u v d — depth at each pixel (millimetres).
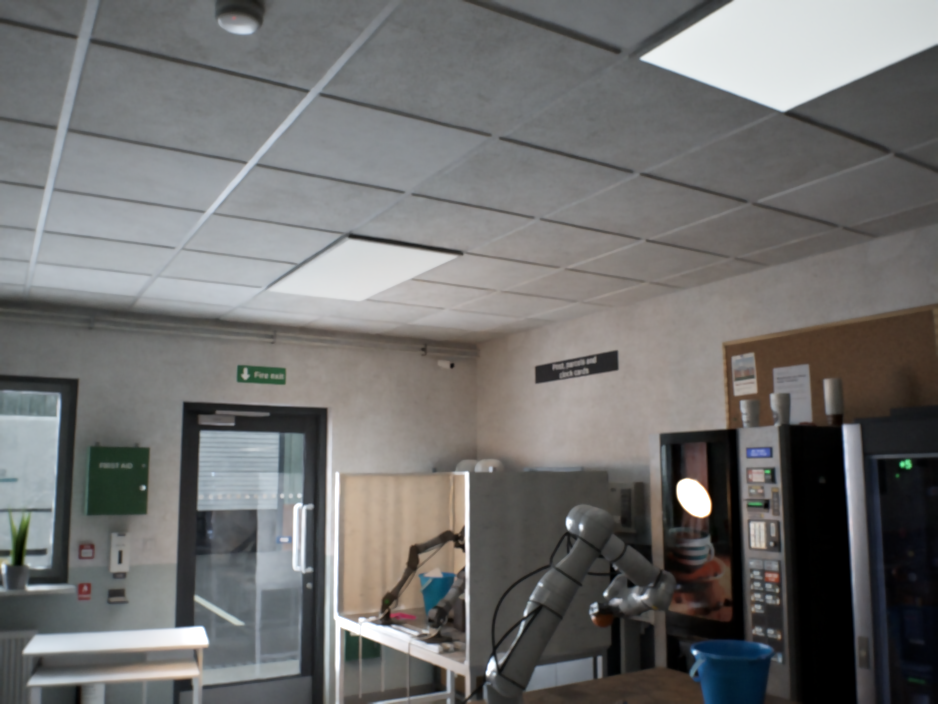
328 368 5851
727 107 2296
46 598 4708
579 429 5337
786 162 2706
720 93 2210
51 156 2620
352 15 1825
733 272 4220
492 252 3830
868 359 3577
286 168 2774
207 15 1813
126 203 3089
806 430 3061
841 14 1774
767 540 2993
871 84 2140
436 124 2415
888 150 2607
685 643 3367
